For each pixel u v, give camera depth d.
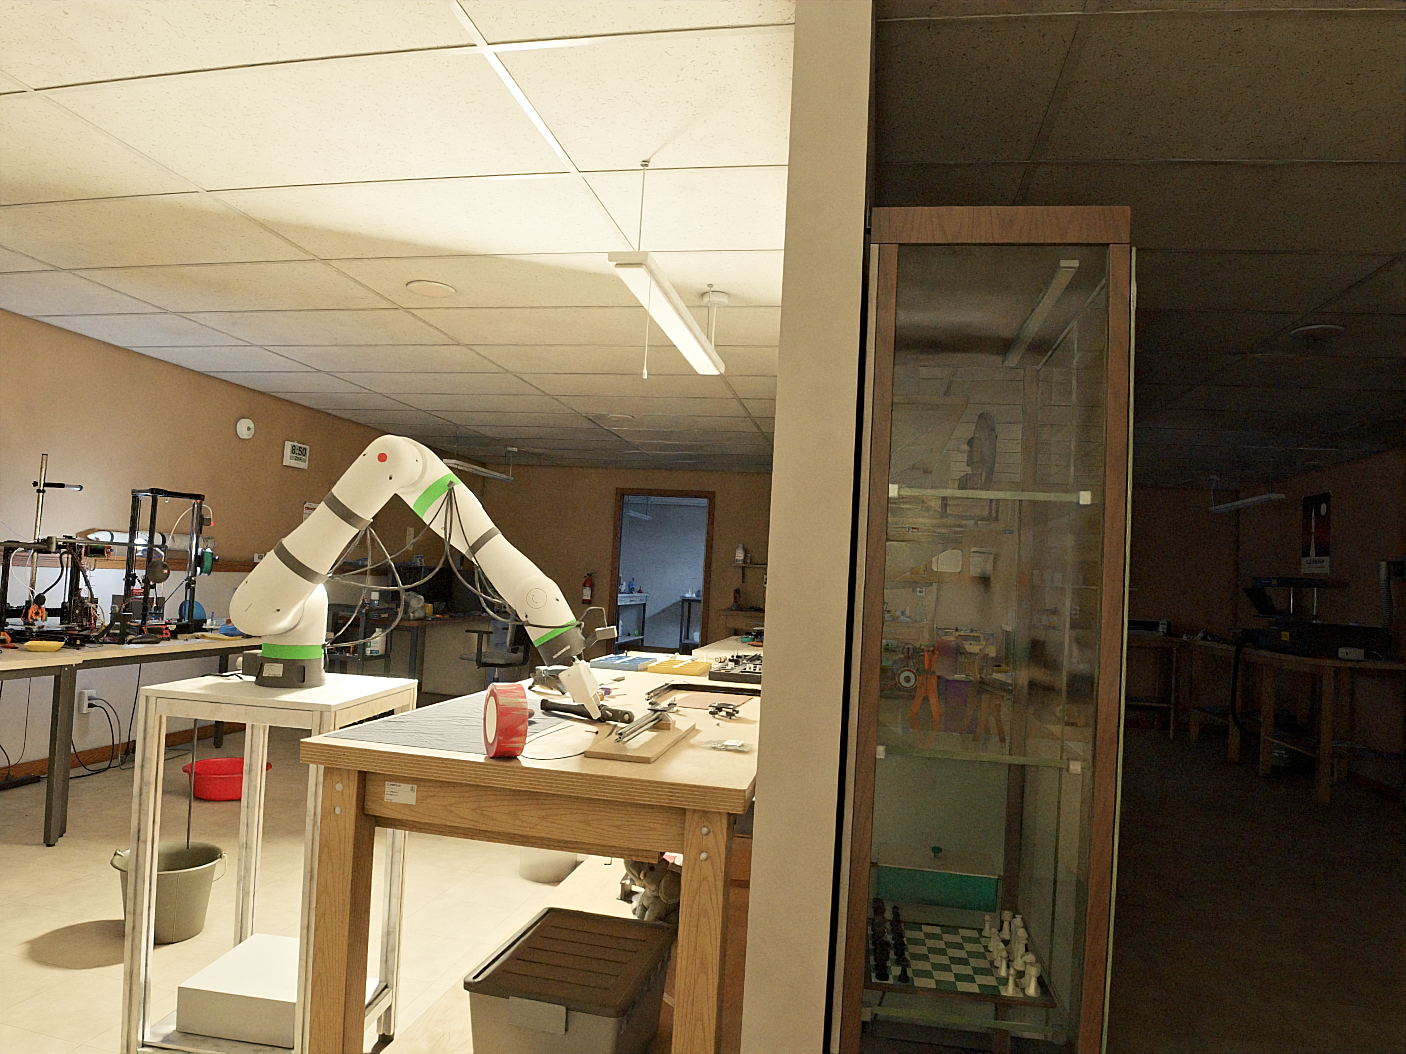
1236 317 3.317
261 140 2.334
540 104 2.095
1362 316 3.187
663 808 1.445
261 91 2.078
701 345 3.045
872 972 1.441
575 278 3.366
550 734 1.729
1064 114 1.992
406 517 8.118
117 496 4.919
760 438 6.945
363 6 1.734
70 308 4.111
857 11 1.368
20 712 4.200
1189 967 2.841
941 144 2.175
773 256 3.020
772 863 1.304
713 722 1.990
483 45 1.852
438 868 3.449
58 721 3.337
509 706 1.457
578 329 4.085
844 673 1.370
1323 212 2.371
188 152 2.418
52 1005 2.163
